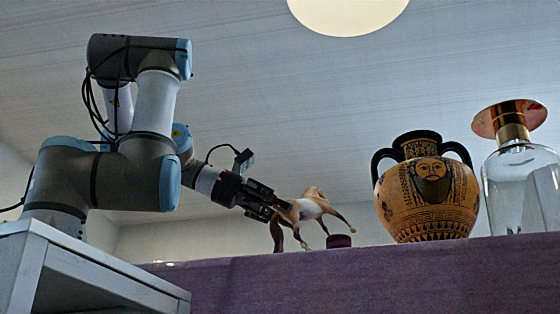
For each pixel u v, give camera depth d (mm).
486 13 2869
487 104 3576
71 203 775
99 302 814
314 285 881
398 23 2947
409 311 817
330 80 3392
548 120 3722
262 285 908
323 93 3511
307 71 3320
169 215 5278
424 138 1064
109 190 789
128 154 810
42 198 763
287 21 2953
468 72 3295
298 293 881
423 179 957
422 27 2970
